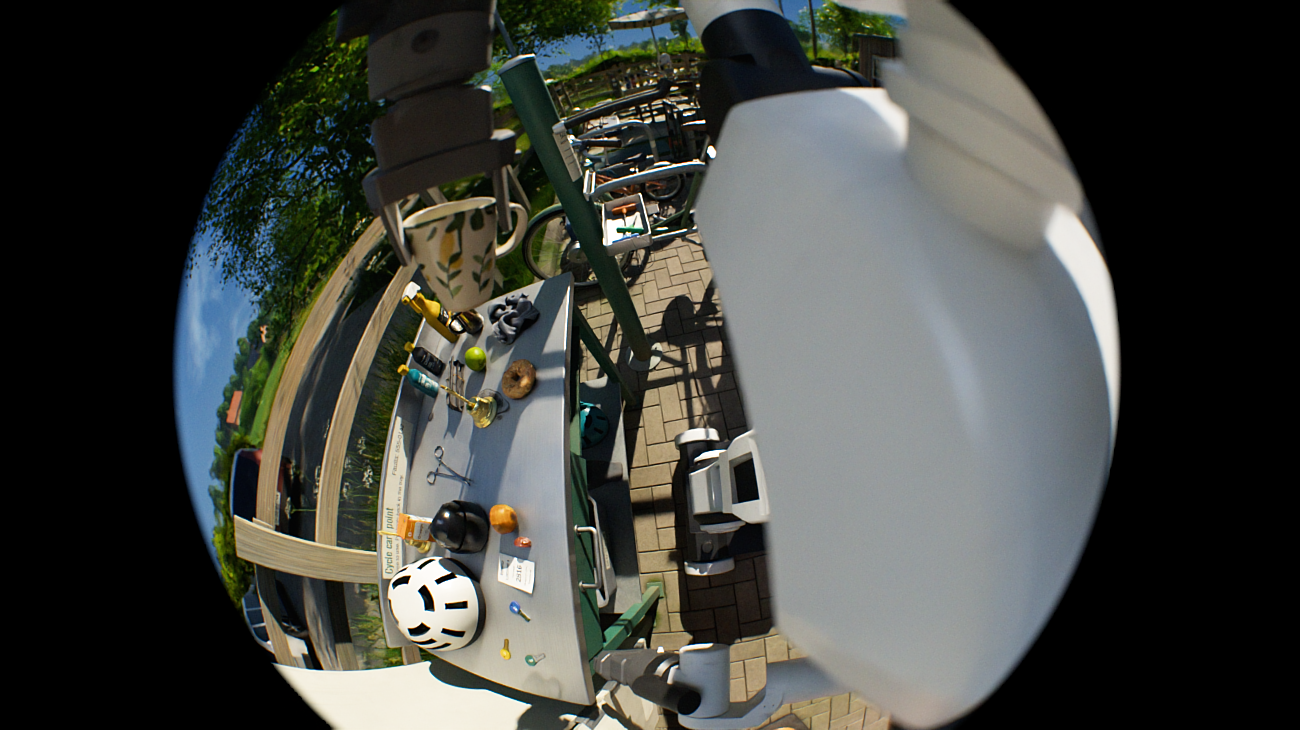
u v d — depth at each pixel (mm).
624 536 910
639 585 812
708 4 100
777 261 71
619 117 5010
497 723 182
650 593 895
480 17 54
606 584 712
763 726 503
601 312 1843
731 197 96
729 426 1302
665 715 649
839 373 50
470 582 375
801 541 50
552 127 545
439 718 130
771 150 73
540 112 499
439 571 354
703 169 1114
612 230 908
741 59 134
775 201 72
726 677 199
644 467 1301
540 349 635
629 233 837
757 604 883
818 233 57
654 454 1320
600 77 10003
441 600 307
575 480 574
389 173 103
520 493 476
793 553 51
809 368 58
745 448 465
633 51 9047
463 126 114
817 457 52
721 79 130
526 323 692
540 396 571
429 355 655
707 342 1551
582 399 1221
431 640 267
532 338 659
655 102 5430
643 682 212
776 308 71
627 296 1164
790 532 54
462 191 4586
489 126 126
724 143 103
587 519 575
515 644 326
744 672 722
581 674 289
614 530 927
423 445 586
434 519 372
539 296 733
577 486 576
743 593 923
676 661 253
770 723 504
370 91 53
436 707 158
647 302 1791
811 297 59
